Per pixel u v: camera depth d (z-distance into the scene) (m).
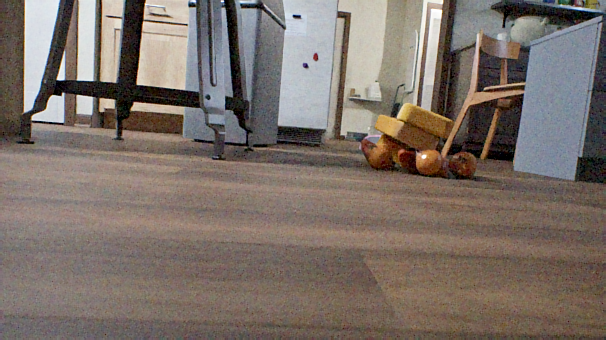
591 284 0.286
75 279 0.219
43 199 0.407
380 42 6.712
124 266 0.244
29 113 1.010
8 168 0.590
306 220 0.414
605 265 0.339
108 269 0.238
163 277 0.233
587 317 0.227
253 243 0.316
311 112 2.529
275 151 1.629
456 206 0.592
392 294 0.236
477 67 2.451
